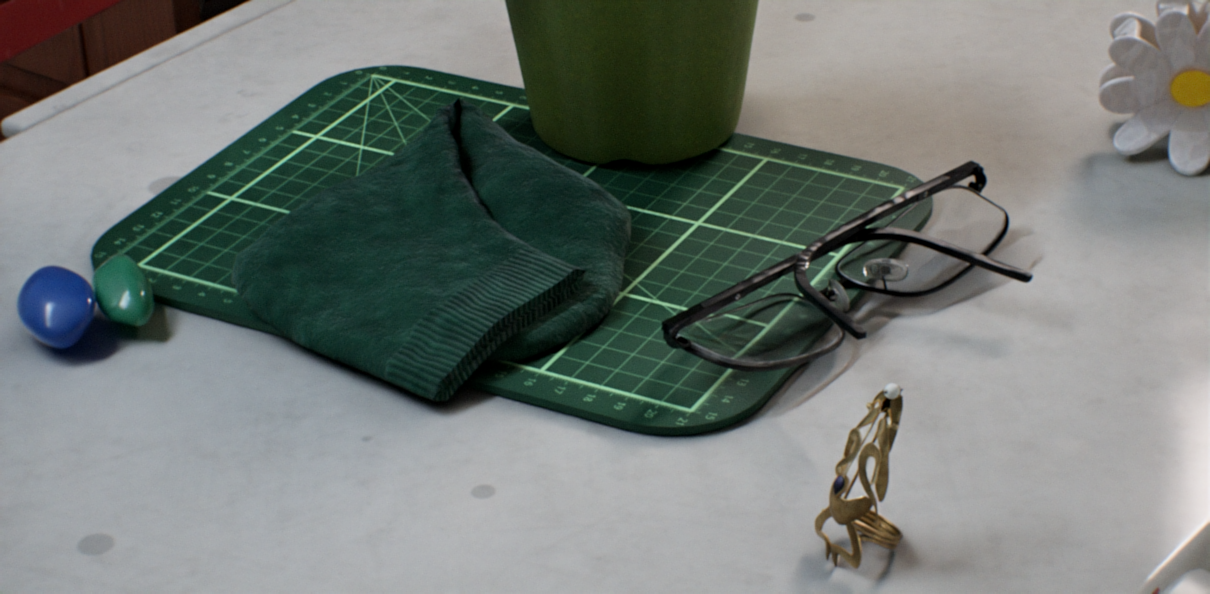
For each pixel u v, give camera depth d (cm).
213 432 75.3
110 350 79.5
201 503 72.1
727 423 74.4
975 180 83.4
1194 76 86.4
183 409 76.4
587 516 70.9
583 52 85.0
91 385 77.7
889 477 71.9
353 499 72.0
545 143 89.2
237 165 89.2
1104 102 87.8
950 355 77.3
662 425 74.0
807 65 95.1
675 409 74.7
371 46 98.1
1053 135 89.5
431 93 93.5
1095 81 93.1
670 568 68.7
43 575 69.4
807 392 75.9
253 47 98.5
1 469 74.0
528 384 76.2
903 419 74.4
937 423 74.2
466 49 97.5
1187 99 87.1
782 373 76.2
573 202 81.9
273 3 102.5
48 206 87.9
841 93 93.0
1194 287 80.2
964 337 78.2
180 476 73.3
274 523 71.2
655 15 83.8
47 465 74.1
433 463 73.4
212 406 76.5
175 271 82.9
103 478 73.4
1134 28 87.2
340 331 78.0
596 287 79.5
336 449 74.2
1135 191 85.8
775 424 74.5
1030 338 78.0
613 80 85.4
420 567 69.1
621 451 73.6
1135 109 87.8
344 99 93.4
